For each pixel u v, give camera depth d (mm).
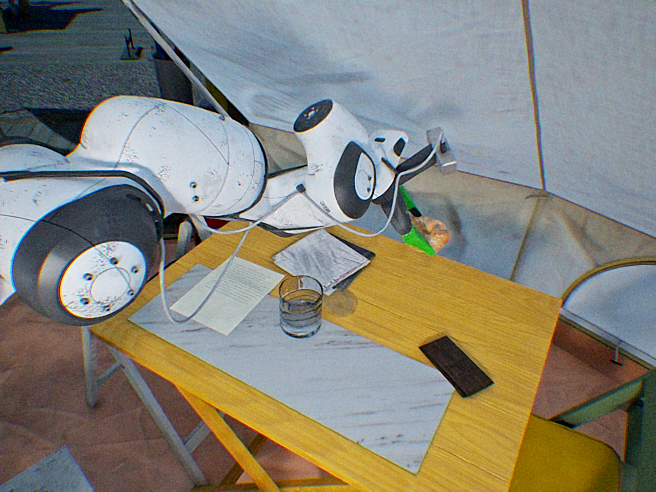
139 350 939
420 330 1009
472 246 1978
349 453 792
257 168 528
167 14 1147
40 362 1764
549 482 993
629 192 1200
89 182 403
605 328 1766
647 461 816
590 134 1009
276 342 964
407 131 1453
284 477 1471
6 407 1617
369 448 797
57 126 3281
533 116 1113
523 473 1004
